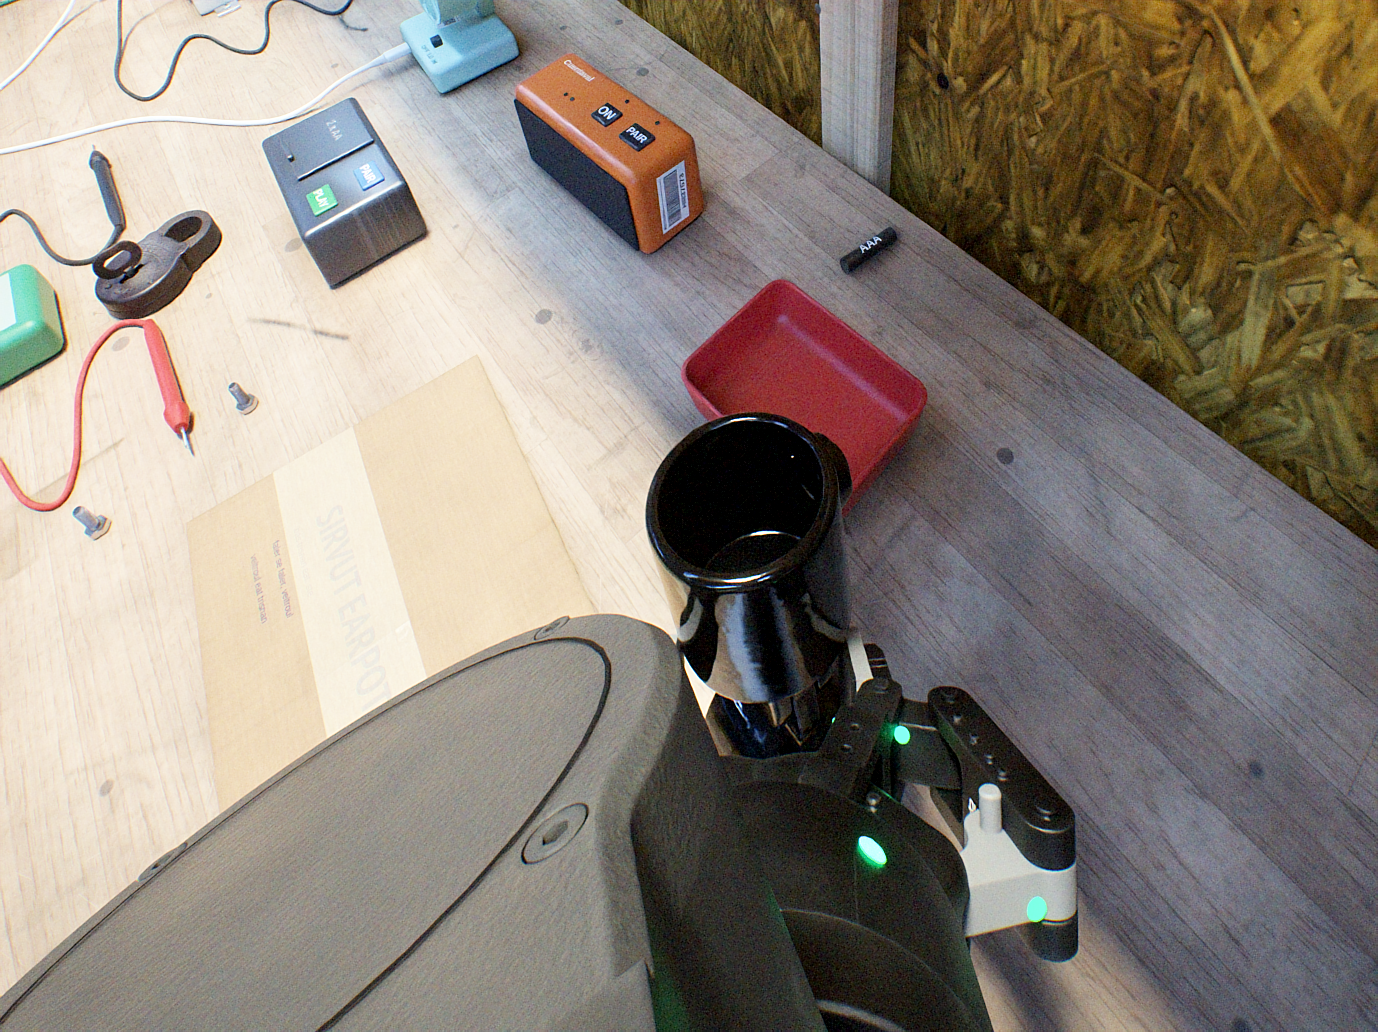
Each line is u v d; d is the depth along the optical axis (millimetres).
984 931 158
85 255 596
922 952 112
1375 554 383
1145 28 403
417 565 413
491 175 622
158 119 704
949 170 573
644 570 408
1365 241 364
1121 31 415
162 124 702
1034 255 543
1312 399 423
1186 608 375
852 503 410
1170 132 419
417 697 80
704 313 516
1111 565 391
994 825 173
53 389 513
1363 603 369
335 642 390
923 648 373
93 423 493
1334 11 332
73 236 612
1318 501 450
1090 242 498
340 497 442
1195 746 337
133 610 412
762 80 716
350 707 369
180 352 526
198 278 571
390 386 496
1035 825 163
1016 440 440
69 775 361
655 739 52
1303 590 375
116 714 378
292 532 430
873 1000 98
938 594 389
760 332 493
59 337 530
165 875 66
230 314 546
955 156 561
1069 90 458
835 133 630
